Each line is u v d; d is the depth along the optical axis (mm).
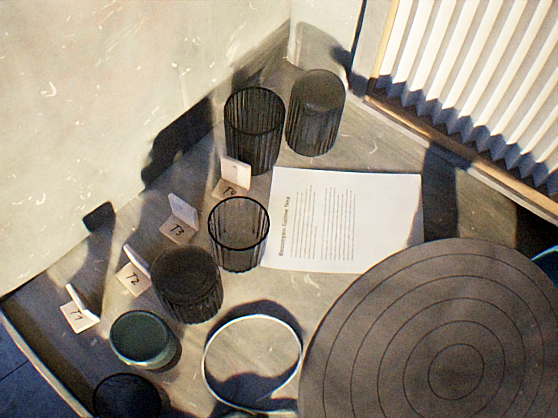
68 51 403
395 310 364
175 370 433
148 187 618
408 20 536
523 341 306
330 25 655
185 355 447
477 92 504
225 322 476
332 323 363
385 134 654
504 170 510
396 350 333
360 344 344
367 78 606
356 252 528
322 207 580
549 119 434
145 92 518
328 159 633
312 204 584
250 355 443
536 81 436
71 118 445
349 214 568
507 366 292
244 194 597
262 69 718
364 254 524
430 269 389
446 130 567
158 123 567
